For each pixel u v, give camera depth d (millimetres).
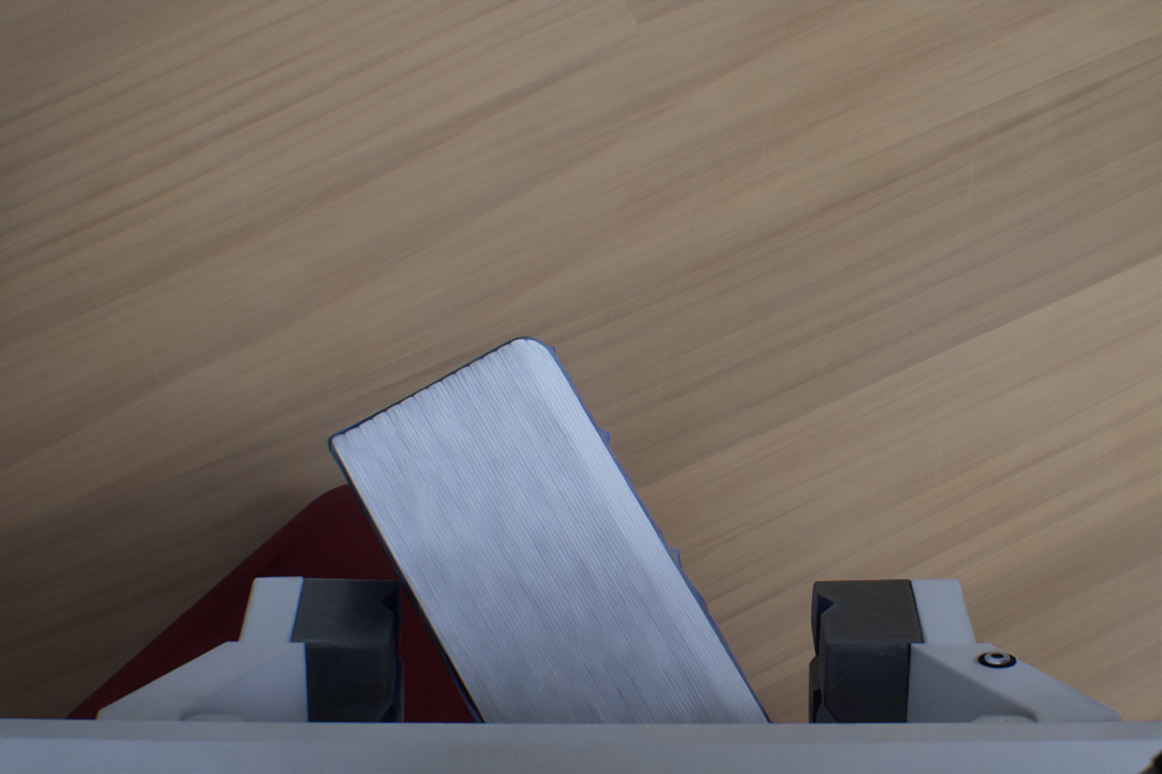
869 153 479
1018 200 476
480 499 280
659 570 278
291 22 486
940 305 466
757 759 235
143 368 455
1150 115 485
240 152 474
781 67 486
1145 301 468
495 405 283
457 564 278
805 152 478
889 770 234
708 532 445
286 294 462
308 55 483
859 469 452
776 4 492
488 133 477
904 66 487
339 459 289
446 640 275
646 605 276
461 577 277
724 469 451
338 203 470
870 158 478
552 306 463
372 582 284
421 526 279
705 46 487
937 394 458
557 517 279
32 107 477
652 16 490
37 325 457
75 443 448
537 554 278
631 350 460
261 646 269
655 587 277
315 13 487
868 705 278
